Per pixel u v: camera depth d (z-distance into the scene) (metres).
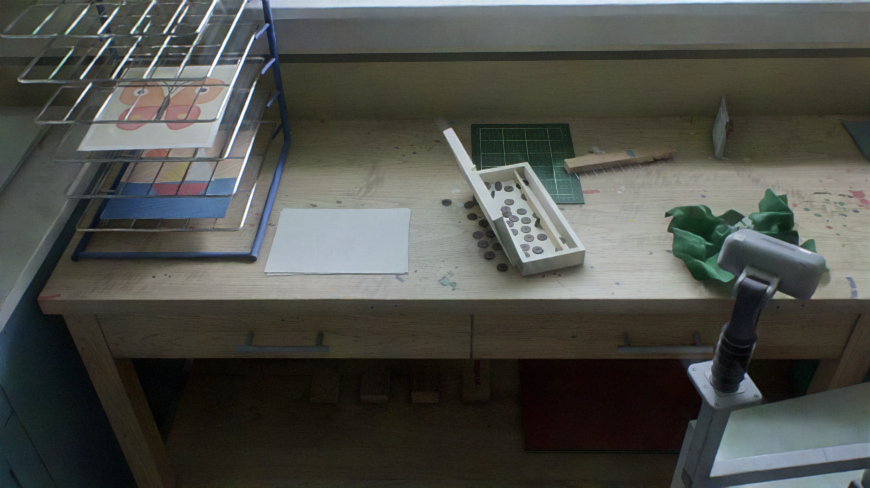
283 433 1.996
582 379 2.089
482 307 1.409
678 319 1.447
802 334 1.464
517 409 2.037
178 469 1.922
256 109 1.879
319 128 1.838
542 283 1.423
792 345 1.483
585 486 1.862
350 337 1.495
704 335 1.471
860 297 1.379
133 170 1.599
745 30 1.711
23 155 1.681
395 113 1.877
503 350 1.508
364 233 1.538
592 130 1.806
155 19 1.742
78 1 1.720
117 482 1.855
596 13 1.645
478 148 1.755
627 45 1.756
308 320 1.469
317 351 1.457
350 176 1.689
